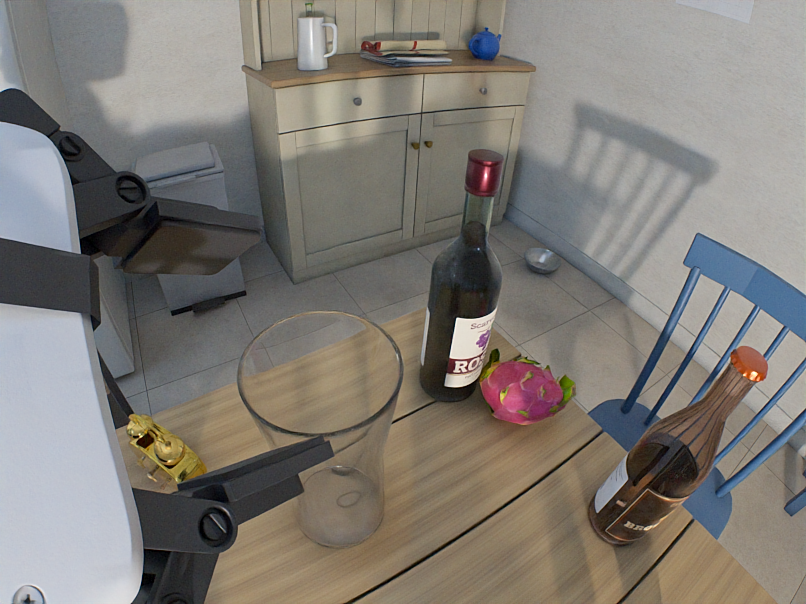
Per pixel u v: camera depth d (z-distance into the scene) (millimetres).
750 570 960
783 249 1180
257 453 470
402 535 407
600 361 1626
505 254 2169
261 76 1386
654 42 1330
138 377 1481
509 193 2378
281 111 1403
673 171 1484
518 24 1857
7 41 682
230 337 1661
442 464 470
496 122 1921
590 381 1548
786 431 600
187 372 1515
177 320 1722
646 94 1457
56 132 95
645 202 1649
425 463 471
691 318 1614
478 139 1932
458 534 410
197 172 1434
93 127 1430
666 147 1473
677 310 755
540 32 1770
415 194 1939
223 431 489
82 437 61
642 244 1731
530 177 2195
